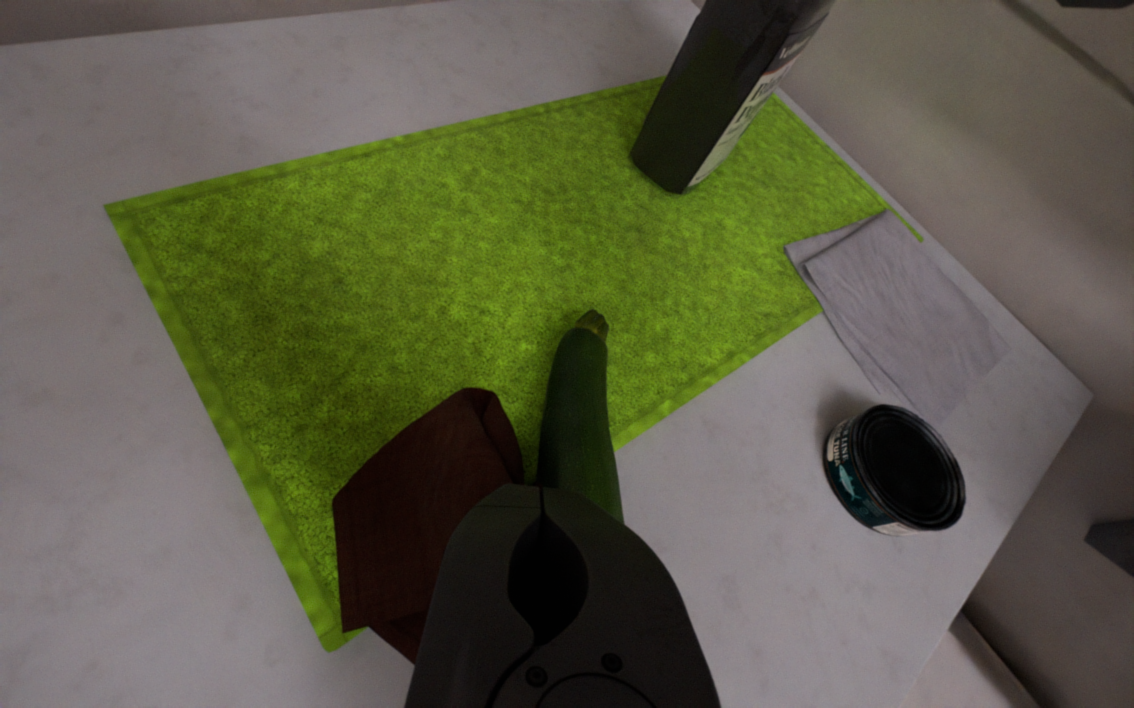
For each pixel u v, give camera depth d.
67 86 0.338
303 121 0.379
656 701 0.100
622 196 0.428
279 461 0.263
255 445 0.264
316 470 0.266
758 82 0.346
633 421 0.330
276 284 0.308
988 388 0.446
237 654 0.226
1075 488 0.545
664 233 0.421
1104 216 0.445
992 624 0.685
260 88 0.382
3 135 0.310
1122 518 0.523
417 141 0.394
